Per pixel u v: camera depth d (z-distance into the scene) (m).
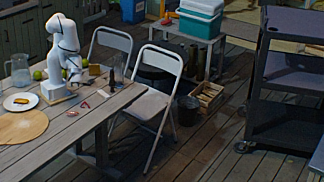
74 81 2.243
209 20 3.567
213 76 4.055
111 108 2.309
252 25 5.452
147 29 5.218
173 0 5.302
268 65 3.001
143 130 3.329
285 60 3.085
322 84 2.778
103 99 2.389
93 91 2.464
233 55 4.630
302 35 2.548
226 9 5.993
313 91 2.693
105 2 5.590
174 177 2.860
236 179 2.864
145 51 3.023
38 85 2.504
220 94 3.675
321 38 2.519
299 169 2.978
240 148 3.068
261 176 2.899
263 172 2.936
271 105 3.379
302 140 2.975
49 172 2.861
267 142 2.979
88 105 2.318
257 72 2.734
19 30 3.806
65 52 2.217
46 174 2.843
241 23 5.503
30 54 4.017
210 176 2.893
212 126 3.411
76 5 4.360
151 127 3.369
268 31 2.588
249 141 3.013
